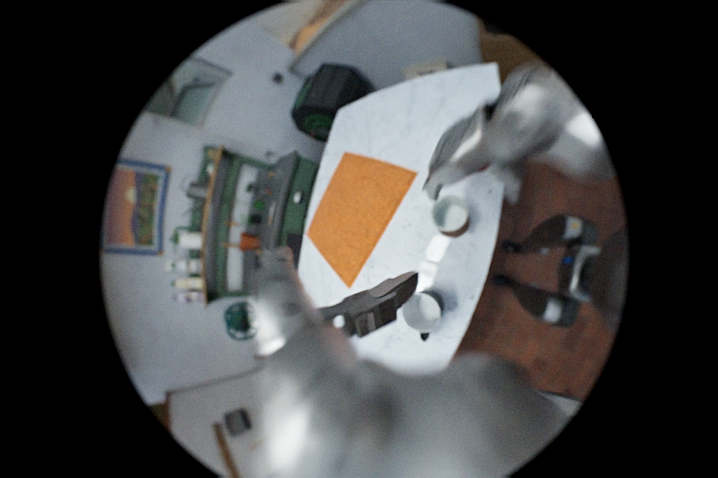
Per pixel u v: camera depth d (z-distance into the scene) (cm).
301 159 86.3
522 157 7.4
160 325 65.2
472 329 89.4
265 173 108.8
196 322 92.1
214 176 71.5
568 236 21.9
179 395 67.0
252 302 135.7
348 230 57.1
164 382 60.2
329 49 66.0
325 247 65.4
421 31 42.3
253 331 141.1
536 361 57.0
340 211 60.5
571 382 36.2
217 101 63.2
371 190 51.1
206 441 46.9
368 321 10.0
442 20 30.9
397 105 45.1
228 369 119.4
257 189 101.5
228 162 88.0
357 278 54.0
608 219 31.9
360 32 50.3
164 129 42.0
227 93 62.7
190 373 84.1
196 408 67.7
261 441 70.7
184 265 71.4
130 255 44.8
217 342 109.2
